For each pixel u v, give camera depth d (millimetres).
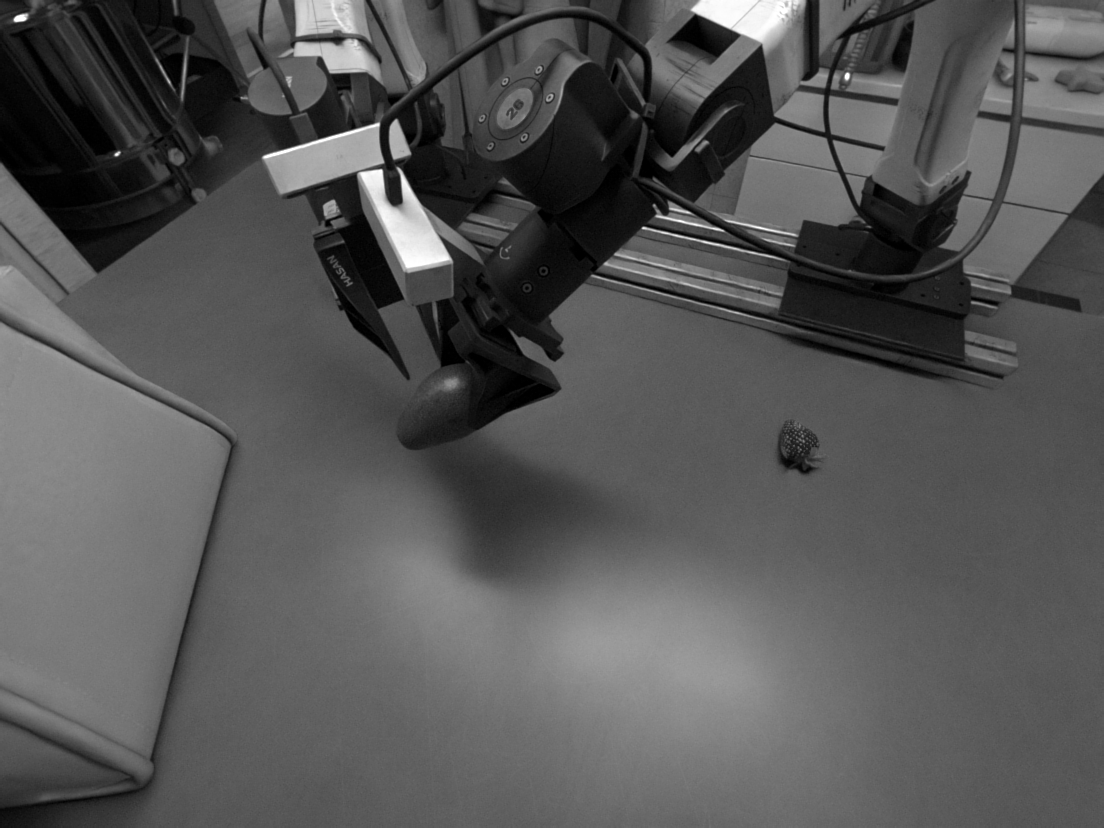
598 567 510
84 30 1323
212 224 861
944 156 493
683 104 302
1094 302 1367
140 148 1511
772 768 413
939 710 433
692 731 429
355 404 635
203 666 468
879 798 400
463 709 442
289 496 565
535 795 407
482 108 292
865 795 401
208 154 1779
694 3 1242
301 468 585
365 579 510
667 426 604
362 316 455
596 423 609
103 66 1379
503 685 452
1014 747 416
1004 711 431
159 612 448
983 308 686
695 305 704
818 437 590
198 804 409
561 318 712
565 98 264
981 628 469
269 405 638
